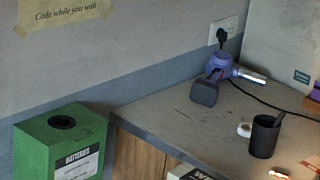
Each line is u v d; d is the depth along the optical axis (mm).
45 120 1759
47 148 1666
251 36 2388
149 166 2029
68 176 1769
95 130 1779
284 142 2006
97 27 1825
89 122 1784
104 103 1980
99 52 1872
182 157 1884
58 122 1848
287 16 2275
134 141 2037
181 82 2245
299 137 2046
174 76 2207
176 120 2021
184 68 2234
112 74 1955
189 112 2076
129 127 1981
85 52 1828
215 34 2279
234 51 2443
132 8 1906
